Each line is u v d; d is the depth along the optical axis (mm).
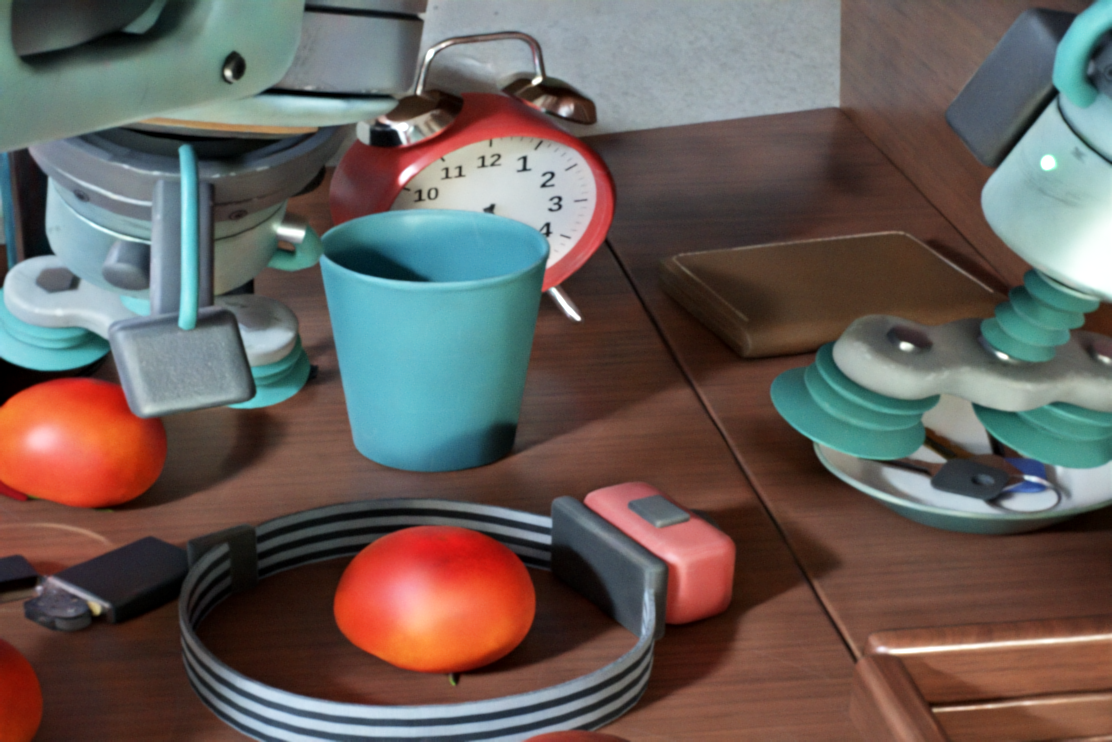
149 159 522
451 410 859
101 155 516
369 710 694
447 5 1173
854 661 765
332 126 532
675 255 1033
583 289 1039
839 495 868
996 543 837
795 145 1215
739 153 1202
